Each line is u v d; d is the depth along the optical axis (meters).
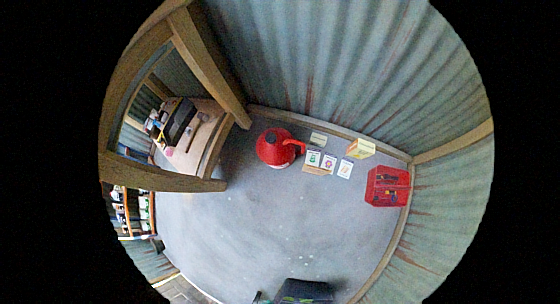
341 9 0.125
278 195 0.646
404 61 0.181
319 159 0.706
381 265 0.393
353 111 0.546
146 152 0.607
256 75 0.502
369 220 0.575
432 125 0.301
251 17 0.189
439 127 0.264
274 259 0.512
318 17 0.177
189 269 0.341
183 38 0.105
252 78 0.516
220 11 0.132
